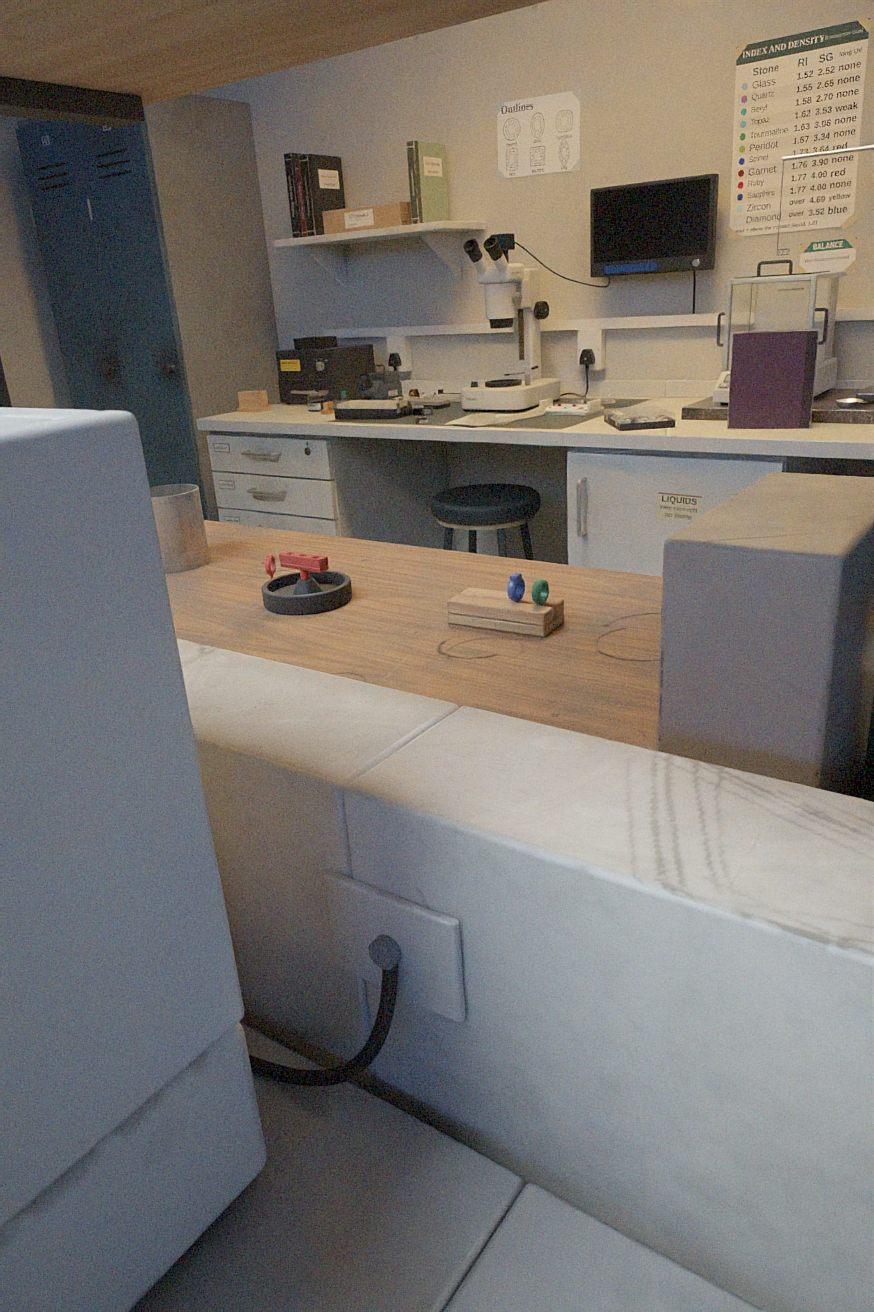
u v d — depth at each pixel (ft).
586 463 7.029
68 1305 0.850
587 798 1.019
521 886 0.962
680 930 0.862
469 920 1.028
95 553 0.739
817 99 7.068
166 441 10.502
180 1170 0.943
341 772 1.111
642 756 1.099
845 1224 0.869
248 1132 1.024
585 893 0.914
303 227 9.496
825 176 7.212
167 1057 0.901
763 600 1.381
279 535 4.004
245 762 1.170
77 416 0.733
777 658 1.400
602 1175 1.046
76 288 10.491
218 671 1.439
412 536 9.801
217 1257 1.000
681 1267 0.958
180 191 9.557
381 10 1.218
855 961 0.768
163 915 0.865
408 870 1.059
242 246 10.338
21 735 0.713
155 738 0.822
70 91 1.507
